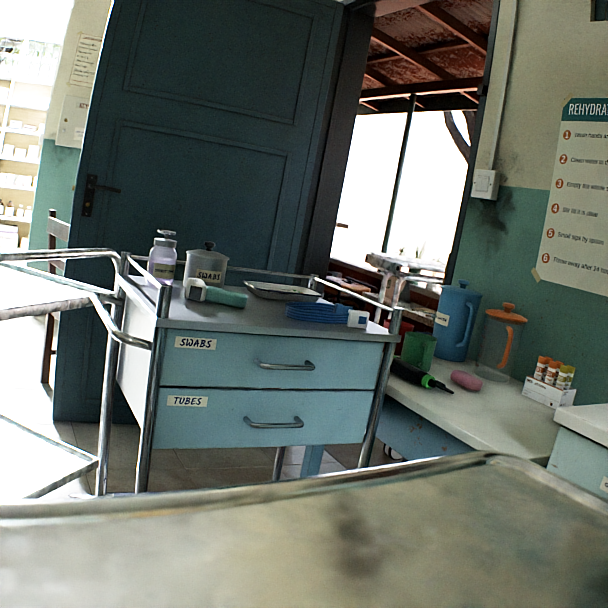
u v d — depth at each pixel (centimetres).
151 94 226.4
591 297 135.9
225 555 30.4
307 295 139.0
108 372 134.2
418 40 462.2
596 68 135.3
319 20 248.2
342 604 27.7
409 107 538.7
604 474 82.0
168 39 224.3
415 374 130.7
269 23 239.6
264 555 31.1
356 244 1720.9
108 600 24.3
